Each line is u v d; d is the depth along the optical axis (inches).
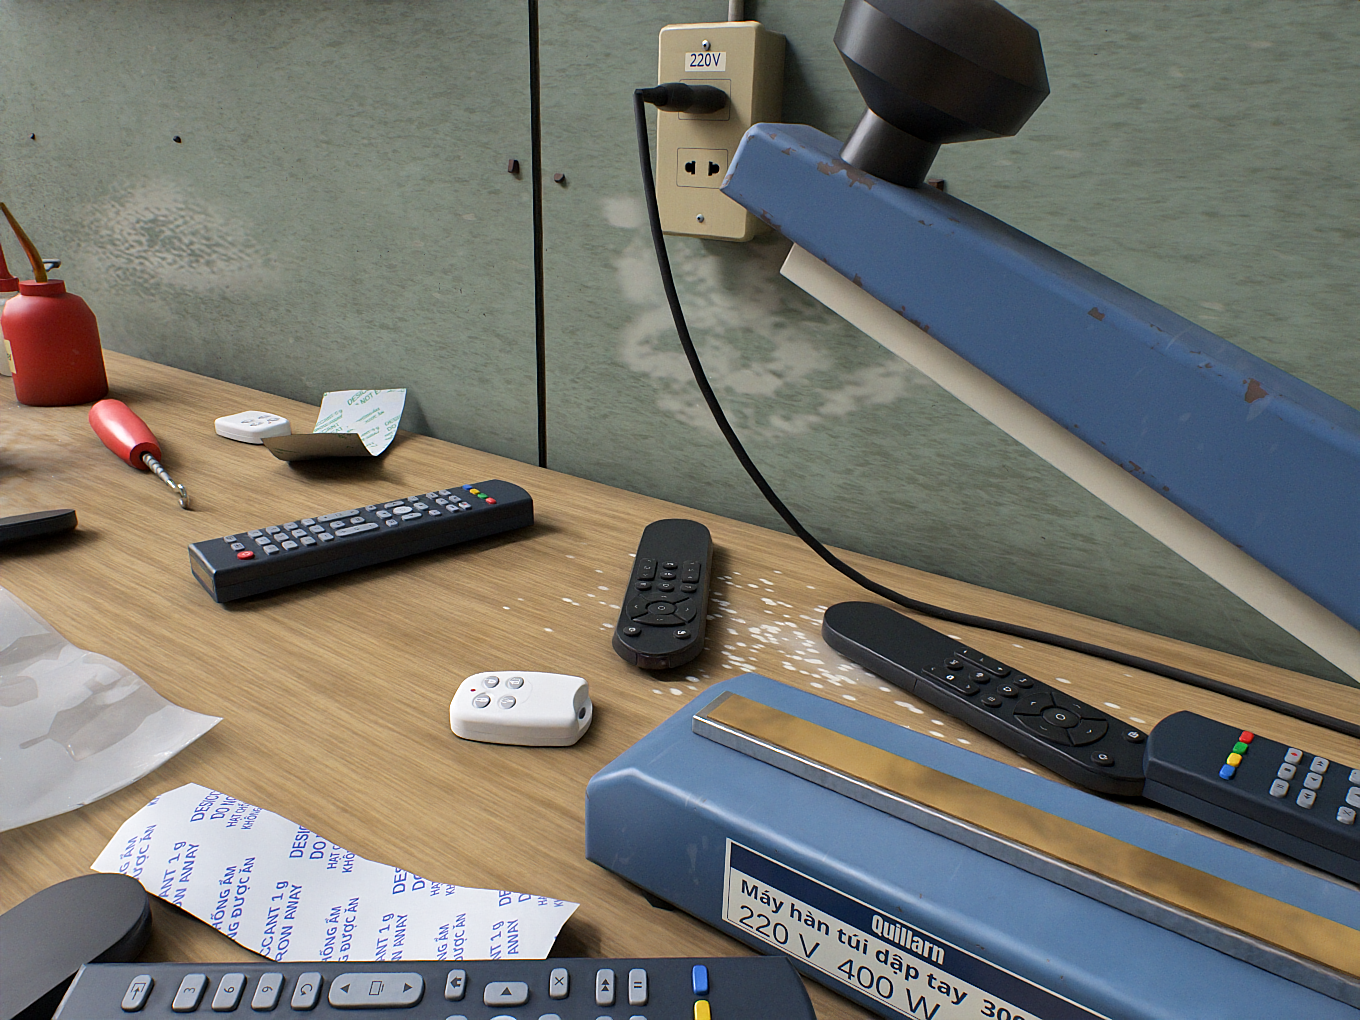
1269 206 18.23
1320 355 18.42
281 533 22.57
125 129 39.35
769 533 26.06
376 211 32.22
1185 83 18.45
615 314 27.73
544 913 12.61
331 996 10.46
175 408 35.77
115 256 42.52
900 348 10.41
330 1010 10.38
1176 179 18.97
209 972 10.73
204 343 40.38
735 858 11.96
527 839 14.55
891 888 10.87
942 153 21.36
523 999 10.51
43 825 14.53
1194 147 18.65
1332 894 10.91
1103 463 9.54
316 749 16.50
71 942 11.77
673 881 12.76
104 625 20.32
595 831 13.39
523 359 30.27
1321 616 8.82
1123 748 16.18
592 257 27.64
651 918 13.15
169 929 12.73
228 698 17.88
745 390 25.95
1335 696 19.02
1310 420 8.19
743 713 13.44
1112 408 9.02
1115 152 19.44
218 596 20.90
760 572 23.71
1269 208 18.24
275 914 12.80
